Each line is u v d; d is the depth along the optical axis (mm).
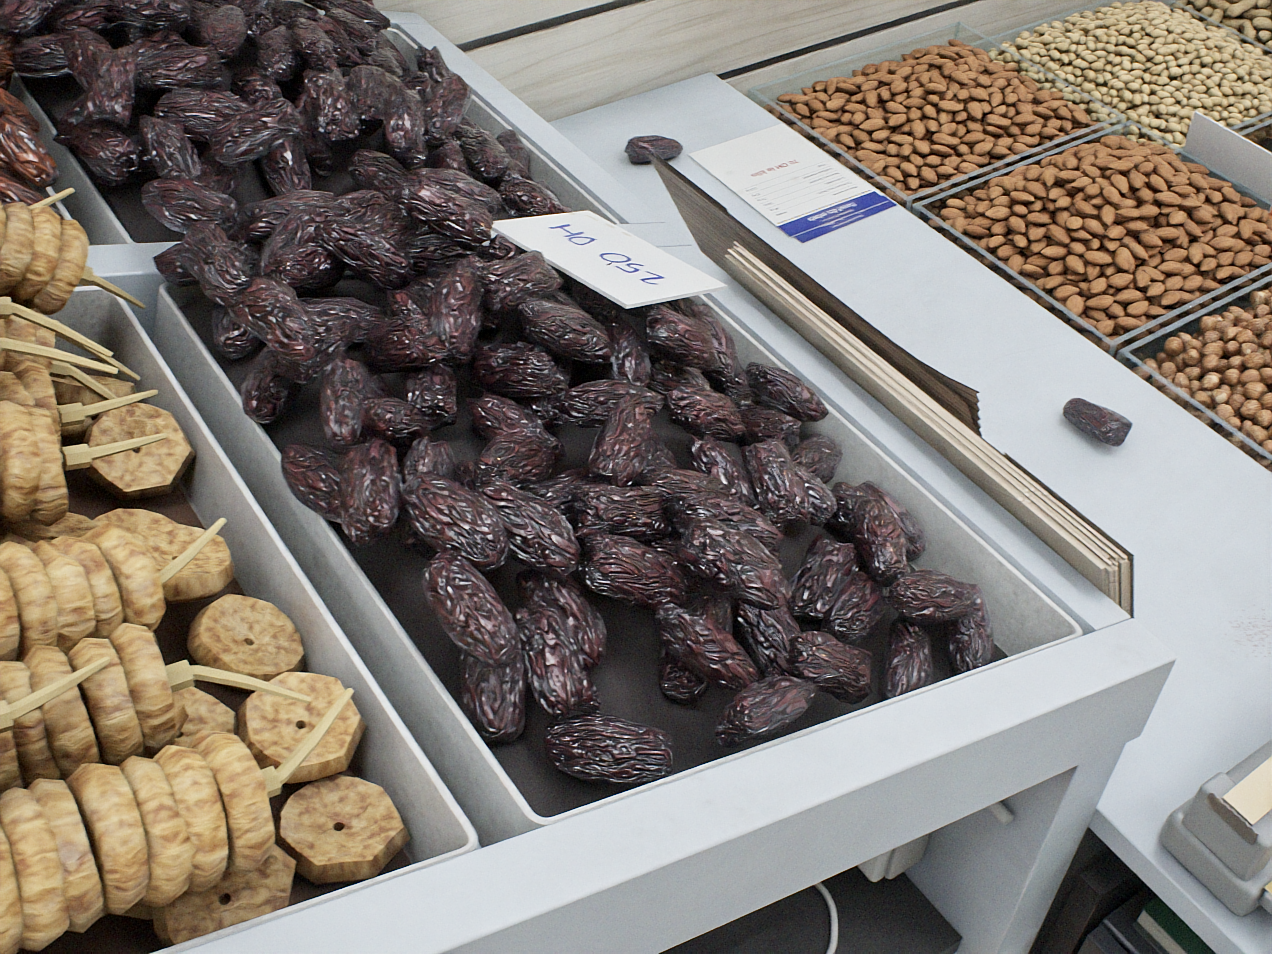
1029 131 1272
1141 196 1123
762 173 1213
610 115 1281
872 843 573
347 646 517
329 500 557
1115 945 829
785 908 868
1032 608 687
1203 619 861
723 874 504
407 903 427
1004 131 1291
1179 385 1031
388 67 919
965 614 644
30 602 442
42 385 529
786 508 631
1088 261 1100
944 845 833
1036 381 1023
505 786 484
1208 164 1239
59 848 367
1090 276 1096
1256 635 853
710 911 518
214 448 593
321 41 801
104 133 709
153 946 437
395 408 545
